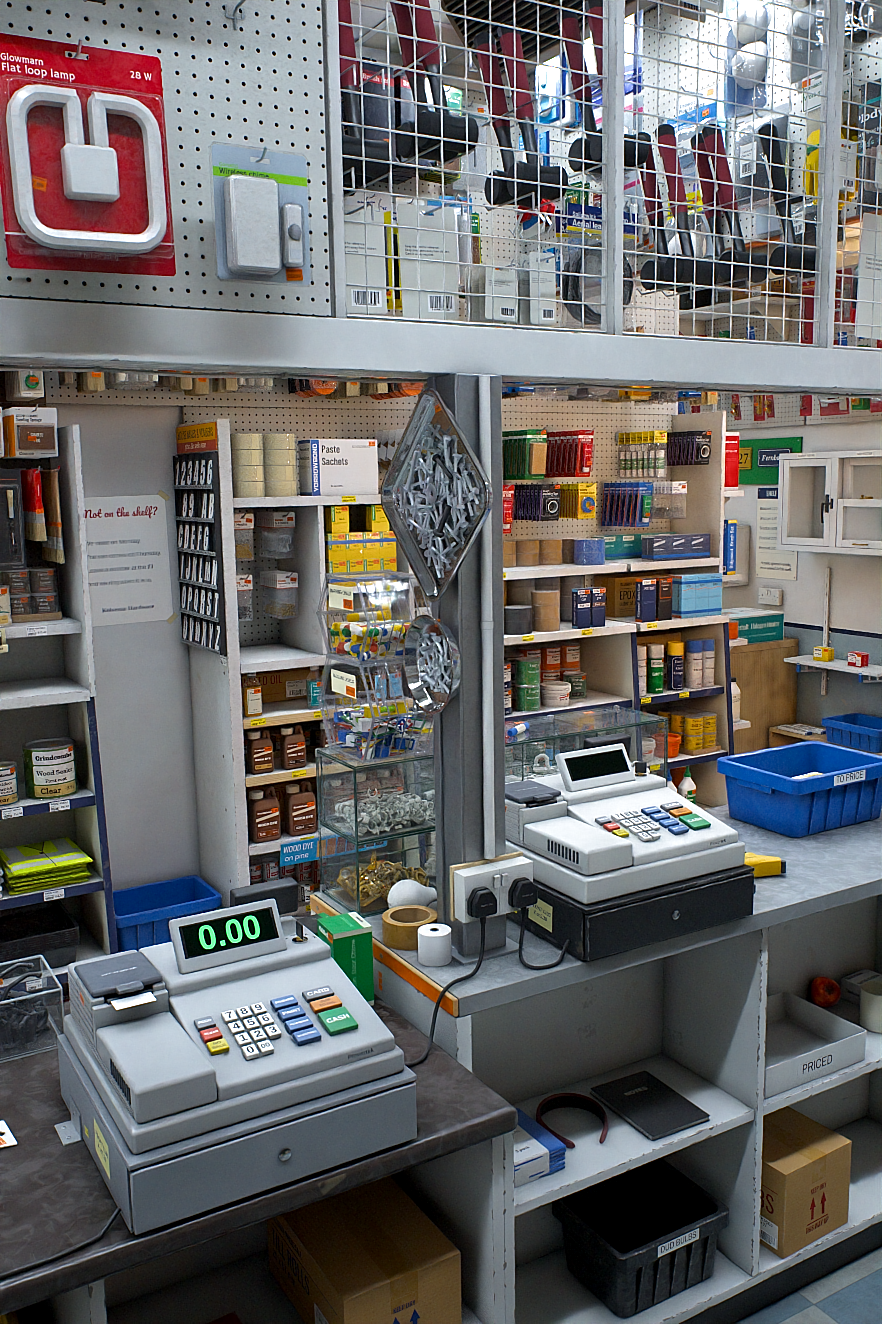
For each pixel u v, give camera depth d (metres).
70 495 3.411
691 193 3.307
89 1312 1.436
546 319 2.175
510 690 4.229
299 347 1.780
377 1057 1.607
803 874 2.470
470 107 4.051
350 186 2.034
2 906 3.361
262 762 3.714
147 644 3.851
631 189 3.524
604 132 2.106
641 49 3.486
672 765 4.608
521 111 2.100
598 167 2.183
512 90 2.109
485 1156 1.748
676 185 2.203
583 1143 2.252
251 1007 1.644
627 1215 2.538
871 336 2.531
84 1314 1.467
